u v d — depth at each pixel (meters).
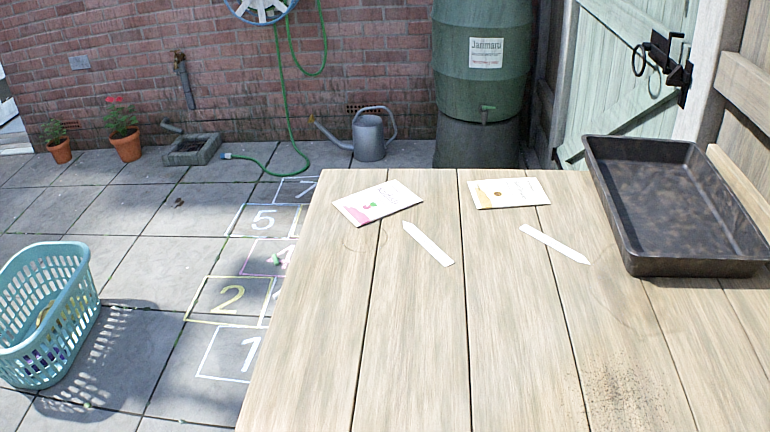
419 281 0.643
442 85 2.182
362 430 0.473
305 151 2.748
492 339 0.557
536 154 2.592
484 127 2.211
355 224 0.743
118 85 2.711
